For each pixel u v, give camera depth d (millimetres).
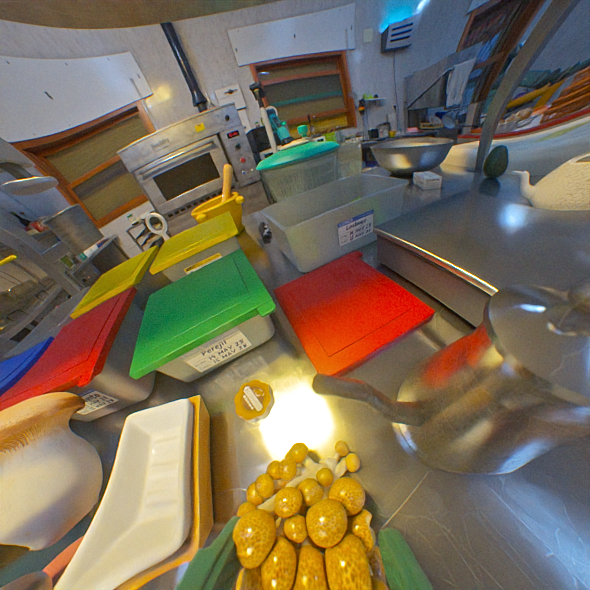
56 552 134
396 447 136
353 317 231
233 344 224
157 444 163
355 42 1946
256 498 110
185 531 95
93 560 98
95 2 204
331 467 124
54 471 123
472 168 547
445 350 110
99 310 250
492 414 67
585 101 984
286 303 284
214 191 1919
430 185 475
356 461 129
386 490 116
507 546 85
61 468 126
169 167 1589
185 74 1557
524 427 59
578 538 85
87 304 294
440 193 450
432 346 187
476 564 83
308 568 62
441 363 104
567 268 123
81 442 146
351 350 202
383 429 149
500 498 93
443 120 2444
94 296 308
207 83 1799
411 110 2709
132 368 177
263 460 155
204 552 57
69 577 94
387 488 116
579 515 88
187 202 1834
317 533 66
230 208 520
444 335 191
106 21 217
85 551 98
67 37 1323
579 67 1298
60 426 137
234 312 198
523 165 445
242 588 62
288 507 77
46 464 122
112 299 266
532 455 69
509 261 149
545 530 86
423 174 494
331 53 1951
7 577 136
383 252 275
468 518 91
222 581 53
